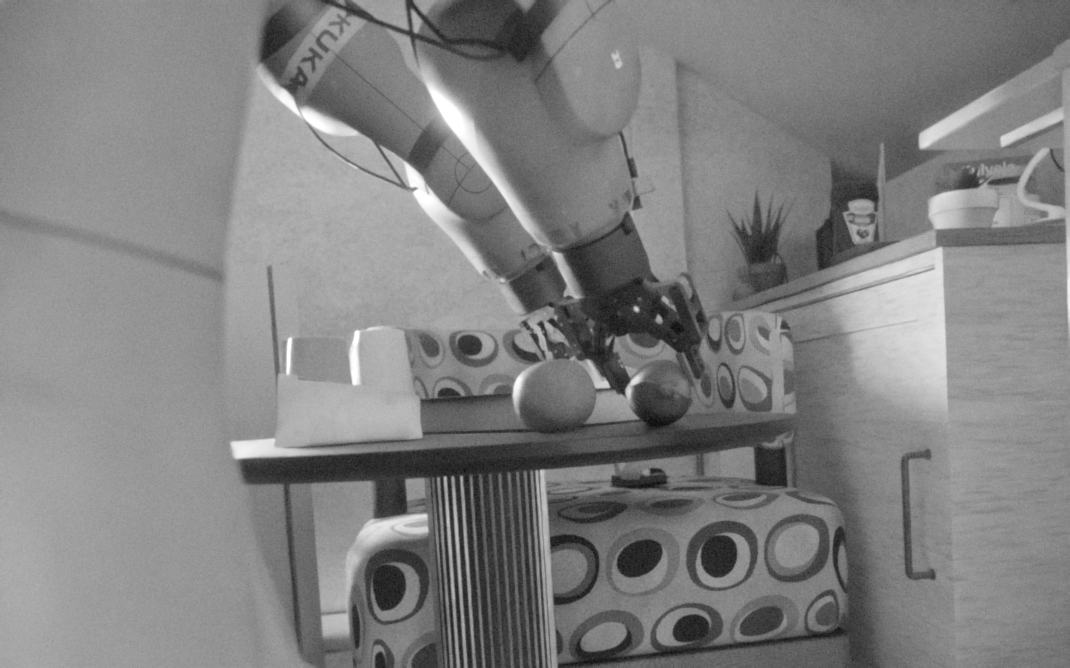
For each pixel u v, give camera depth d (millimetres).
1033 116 927
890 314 1275
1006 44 1620
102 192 222
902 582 1309
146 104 230
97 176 221
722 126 2328
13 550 205
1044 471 1157
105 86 219
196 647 237
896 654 1343
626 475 1445
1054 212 1249
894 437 1303
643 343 1792
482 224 1052
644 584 1255
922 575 1200
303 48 957
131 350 233
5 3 202
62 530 213
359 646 1202
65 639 209
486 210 1021
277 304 1662
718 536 1275
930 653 1242
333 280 2181
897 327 1272
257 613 276
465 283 2236
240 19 261
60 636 209
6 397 207
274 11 938
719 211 2338
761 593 1289
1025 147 1053
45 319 213
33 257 211
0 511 204
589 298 821
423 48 690
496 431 928
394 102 974
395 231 2201
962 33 1650
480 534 958
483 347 1758
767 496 1337
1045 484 1159
